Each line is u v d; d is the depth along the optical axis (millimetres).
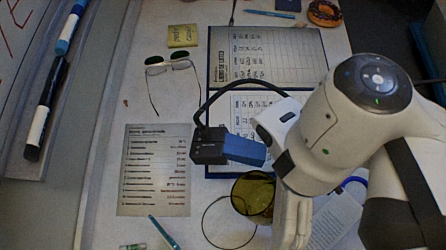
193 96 804
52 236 485
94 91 682
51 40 436
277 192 495
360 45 2120
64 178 543
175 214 660
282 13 960
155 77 830
